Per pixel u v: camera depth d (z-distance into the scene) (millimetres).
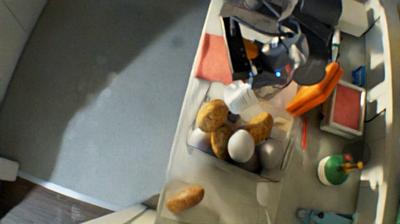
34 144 1625
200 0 2018
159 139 1729
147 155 1696
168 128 1752
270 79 548
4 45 1454
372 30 953
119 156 1675
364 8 942
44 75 1747
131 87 1793
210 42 903
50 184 1574
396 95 499
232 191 800
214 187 798
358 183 847
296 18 413
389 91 507
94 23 1883
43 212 1523
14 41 1554
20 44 1724
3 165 1381
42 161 1605
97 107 1735
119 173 1649
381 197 452
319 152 859
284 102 887
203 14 1988
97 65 1806
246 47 491
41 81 1734
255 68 513
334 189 833
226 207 786
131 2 1956
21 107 1673
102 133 1698
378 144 800
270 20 954
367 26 920
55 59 1785
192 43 1917
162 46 1888
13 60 1690
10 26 1456
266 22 950
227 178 808
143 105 1772
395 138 473
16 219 1481
